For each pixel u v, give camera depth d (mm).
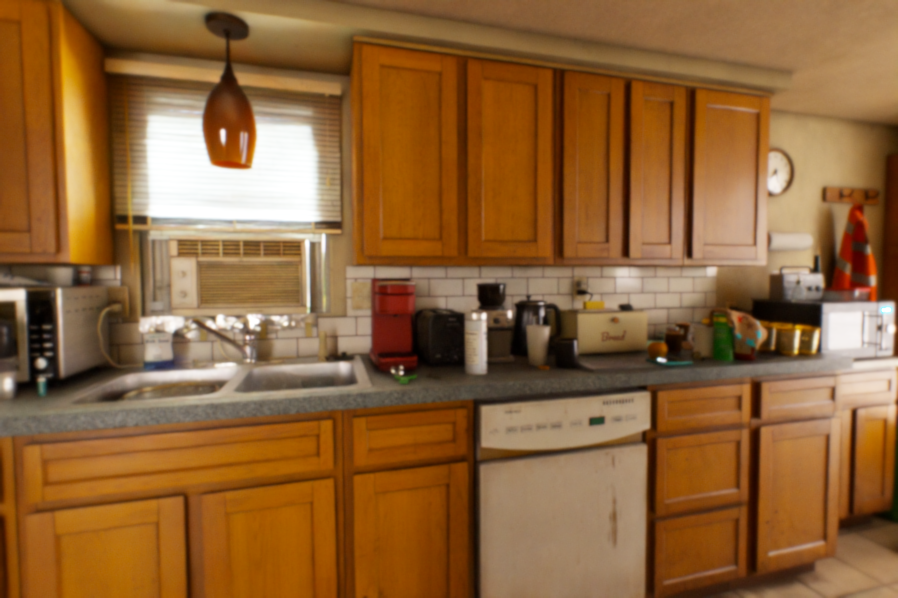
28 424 1043
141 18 1409
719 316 1680
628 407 1476
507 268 2030
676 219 1881
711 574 1621
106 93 1585
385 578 1306
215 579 1176
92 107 1487
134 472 1123
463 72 1632
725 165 1946
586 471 1457
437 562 1347
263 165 1715
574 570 1461
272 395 1218
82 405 1115
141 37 1519
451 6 1470
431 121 1594
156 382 1520
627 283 2203
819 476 1754
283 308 1724
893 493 2245
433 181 1605
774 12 1512
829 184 2542
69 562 1093
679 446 1559
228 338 1566
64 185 1323
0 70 1261
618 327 1848
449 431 1340
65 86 1325
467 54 1618
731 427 1644
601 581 1490
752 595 1749
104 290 1582
